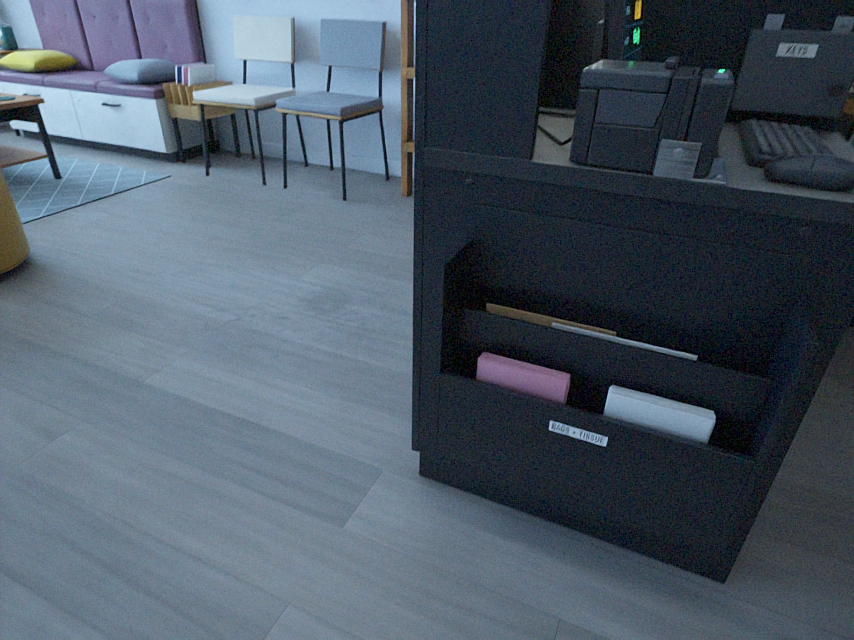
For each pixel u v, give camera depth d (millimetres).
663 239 794
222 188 3079
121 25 3608
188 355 1662
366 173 3390
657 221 793
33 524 1129
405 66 2678
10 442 1331
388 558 1076
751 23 1038
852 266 717
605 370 863
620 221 815
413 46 2686
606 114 759
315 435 1372
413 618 973
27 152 3101
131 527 1127
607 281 858
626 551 1100
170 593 1005
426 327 1058
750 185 739
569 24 1146
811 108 1016
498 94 805
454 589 1022
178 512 1161
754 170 805
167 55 3562
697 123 718
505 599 1007
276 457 1304
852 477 1283
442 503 1195
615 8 825
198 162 3536
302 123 3476
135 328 1789
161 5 3410
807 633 963
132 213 2708
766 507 1202
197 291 2018
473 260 941
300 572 1046
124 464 1276
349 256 2312
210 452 1314
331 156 3386
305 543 1102
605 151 781
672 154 744
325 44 3038
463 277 930
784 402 709
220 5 3339
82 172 3275
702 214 764
